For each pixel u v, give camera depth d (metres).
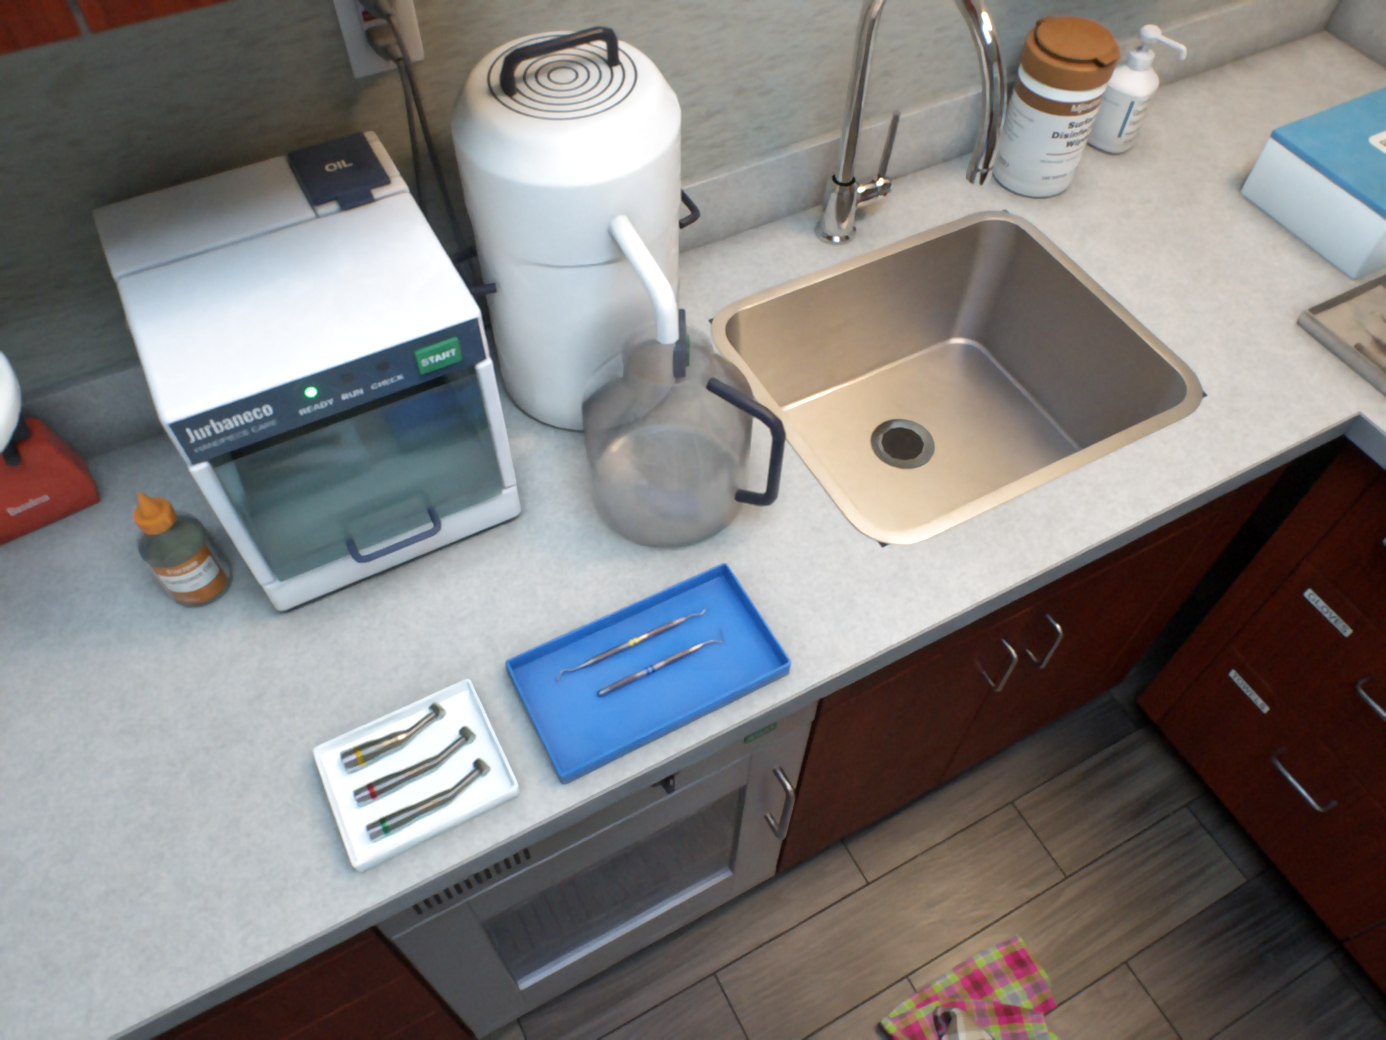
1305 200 1.358
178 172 0.977
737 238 1.371
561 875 1.179
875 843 1.829
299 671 0.999
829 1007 1.675
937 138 1.428
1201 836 1.845
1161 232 1.391
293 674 0.997
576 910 1.596
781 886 1.784
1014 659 1.316
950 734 1.570
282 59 0.947
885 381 1.507
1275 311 1.306
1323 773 1.540
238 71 0.936
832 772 1.408
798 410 1.473
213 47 0.911
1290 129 1.360
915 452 1.431
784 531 1.101
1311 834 1.612
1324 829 1.583
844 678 1.020
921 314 1.480
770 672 0.981
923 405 1.482
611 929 1.509
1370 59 1.639
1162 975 1.710
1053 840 1.837
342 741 0.945
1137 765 1.920
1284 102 1.568
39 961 0.846
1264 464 1.175
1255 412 1.208
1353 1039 1.659
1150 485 1.144
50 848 0.898
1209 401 1.217
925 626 1.038
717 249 1.357
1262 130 1.526
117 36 0.869
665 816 1.203
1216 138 1.513
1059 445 1.443
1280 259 1.363
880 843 1.829
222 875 0.887
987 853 1.822
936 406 1.481
